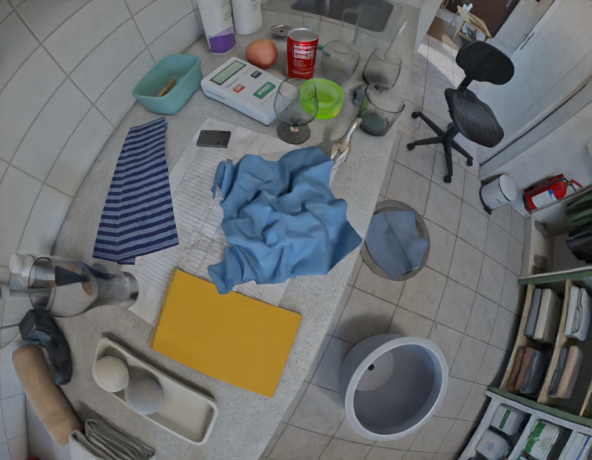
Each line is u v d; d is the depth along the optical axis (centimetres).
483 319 121.8
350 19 76.4
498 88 117.4
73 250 38.9
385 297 125.6
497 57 68.5
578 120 44.1
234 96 40.6
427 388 90.0
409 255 119.8
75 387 33.0
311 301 37.6
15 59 12.2
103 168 42.4
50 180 32.7
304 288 38.0
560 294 99.4
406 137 146.2
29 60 15.0
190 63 42.6
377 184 41.6
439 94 157.8
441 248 131.0
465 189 139.4
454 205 136.8
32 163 26.7
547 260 111.2
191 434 31.4
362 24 76.6
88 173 42.3
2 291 23.6
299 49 37.0
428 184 139.3
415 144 136.7
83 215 40.3
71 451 20.8
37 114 23.0
